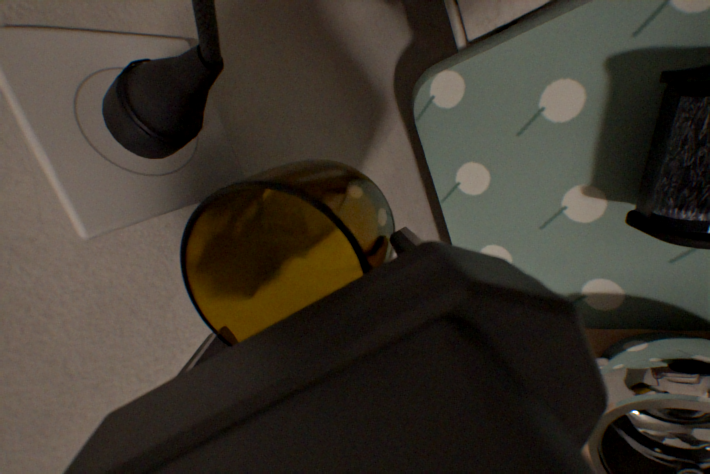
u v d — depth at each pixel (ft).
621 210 0.733
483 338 0.173
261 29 0.738
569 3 0.662
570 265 0.834
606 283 0.803
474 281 0.177
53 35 0.418
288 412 0.169
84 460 0.213
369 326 0.185
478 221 0.926
